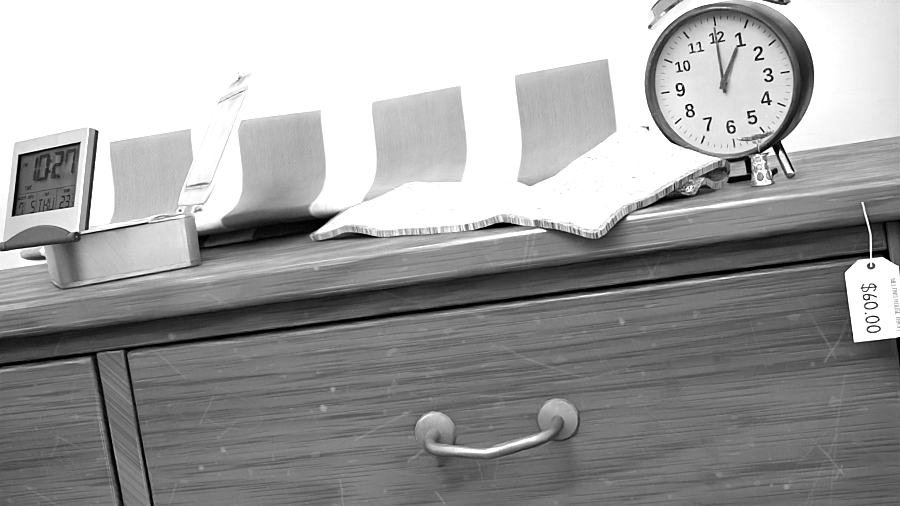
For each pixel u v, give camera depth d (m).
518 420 0.878
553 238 0.840
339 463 0.910
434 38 1.362
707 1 1.295
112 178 1.249
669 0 0.918
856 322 0.800
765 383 0.837
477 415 0.884
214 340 0.925
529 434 0.877
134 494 0.952
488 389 0.880
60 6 1.455
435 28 1.361
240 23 1.409
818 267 0.822
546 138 1.151
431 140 1.179
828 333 0.825
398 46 1.372
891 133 1.269
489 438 0.884
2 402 0.967
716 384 0.845
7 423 0.967
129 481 0.952
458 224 0.900
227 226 1.169
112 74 1.449
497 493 0.886
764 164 0.867
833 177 0.845
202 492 0.937
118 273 0.963
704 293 0.840
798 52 0.898
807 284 0.825
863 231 0.816
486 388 0.880
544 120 1.158
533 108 1.161
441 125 1.179
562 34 1.331
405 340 0.890
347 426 0.906
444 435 0.888
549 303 0.864
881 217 0.794
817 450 0.834
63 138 0.954
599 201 0.850
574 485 0.874
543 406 0.871
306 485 0.918
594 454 0.868
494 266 0.852
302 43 1.395
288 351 0.910
